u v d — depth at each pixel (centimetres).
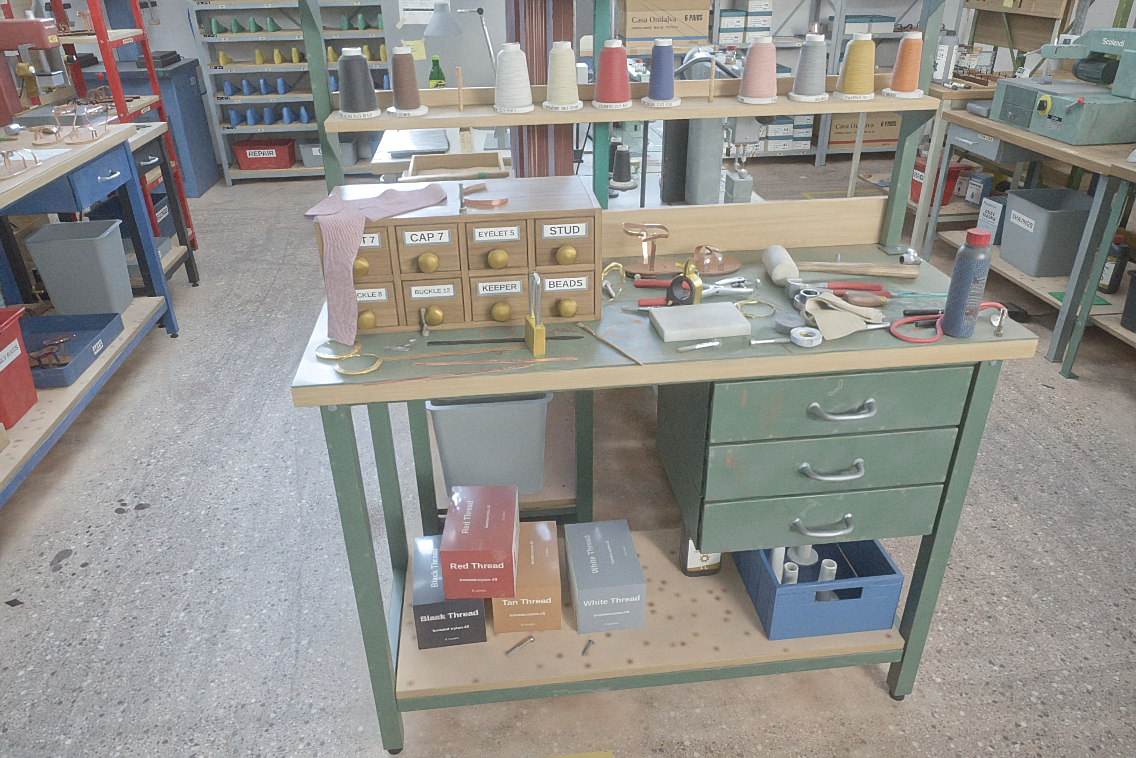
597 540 176.8
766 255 154.8
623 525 181.3
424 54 336.4
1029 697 174.4
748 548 148.5
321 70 140.4
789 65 607.9
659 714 172.1
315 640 192.4
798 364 126.8
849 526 144.7
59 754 165.9
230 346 338.6
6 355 240.7
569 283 134.1
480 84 344.6
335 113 142.3
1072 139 302.6
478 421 195.2
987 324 134.1
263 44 561.9
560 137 161.9
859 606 164.1
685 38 526.6
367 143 601.1
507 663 162.5
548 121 139.2
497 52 339.3
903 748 163.9
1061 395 290.2
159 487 249.2
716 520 144.5
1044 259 334.8
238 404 294.6
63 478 254.4
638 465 255.4
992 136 335.7
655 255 167.1
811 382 132.7
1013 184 397.8
